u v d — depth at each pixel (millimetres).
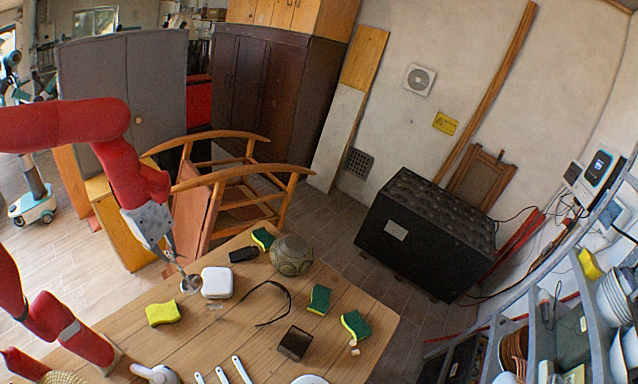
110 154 298
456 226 1592
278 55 1835
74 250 1213
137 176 343
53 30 1881
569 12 787
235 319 671
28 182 1024
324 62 1900
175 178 1922
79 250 1236
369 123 2245
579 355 347
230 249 890
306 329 705
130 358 443
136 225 362
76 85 697
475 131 1693
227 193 1456
